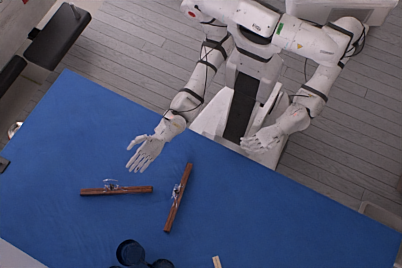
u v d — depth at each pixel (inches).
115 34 110.66
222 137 77.90
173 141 63.57
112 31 111.06
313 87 53.73
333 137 98.11
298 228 58.09
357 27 47.79
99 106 66.11
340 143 97.48
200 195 60.11
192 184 60.79
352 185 93.35
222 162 62.13
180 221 58.62
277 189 60.38
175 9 113.87
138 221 58.67
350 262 56.19
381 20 104.81
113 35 110.53
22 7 90.77
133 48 108.80
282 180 60.92
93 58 107.65
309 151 96.74
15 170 61.89
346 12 102.51
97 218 58.89
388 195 92.36
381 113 100.55
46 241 57.66
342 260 56.30
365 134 98.36
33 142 63.70
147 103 102.20
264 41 47.27
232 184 60.74
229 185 60.68
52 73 105.91
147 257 56.68
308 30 43.80
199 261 56.41
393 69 105.54
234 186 60.62
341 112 100.75
